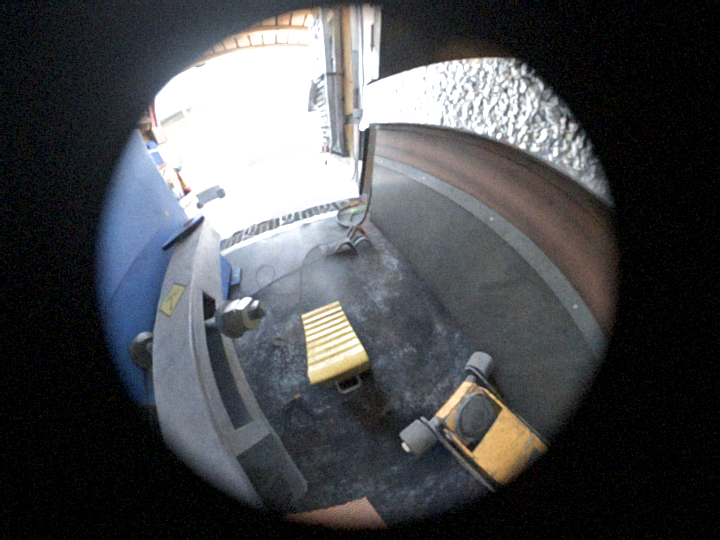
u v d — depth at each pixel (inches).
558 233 3.38
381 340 13.23
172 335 2.75
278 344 11.43
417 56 5.44
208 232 8.84
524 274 6.03
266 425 3.14
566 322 3.11
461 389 8.17
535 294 5.36
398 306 15.66
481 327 10.54
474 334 11.51
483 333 10.36
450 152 8.00
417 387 10.04
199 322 3.89
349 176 40.30
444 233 12.23
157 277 4.92
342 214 27.92
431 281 16.39
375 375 11.02
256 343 12.12
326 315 14.34
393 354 12.29
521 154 3.78
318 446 6.37
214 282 6.92
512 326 7.30
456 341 12.62
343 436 7.21
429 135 8.66
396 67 6.74
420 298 16.27
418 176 12.07
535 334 5.30
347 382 10.58
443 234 12.39
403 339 13.23
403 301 16.06
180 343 2.69
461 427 5.15
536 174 3.47
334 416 8.43
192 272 4.95
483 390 7.03
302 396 9.40
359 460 5.63
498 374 8.49
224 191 101.72
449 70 2.86
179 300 3.81
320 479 4.05
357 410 8.88
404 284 17.56
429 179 11.08
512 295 7.16
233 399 3.50
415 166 11.96
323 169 133.30
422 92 5.25
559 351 3.25
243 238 23.89
